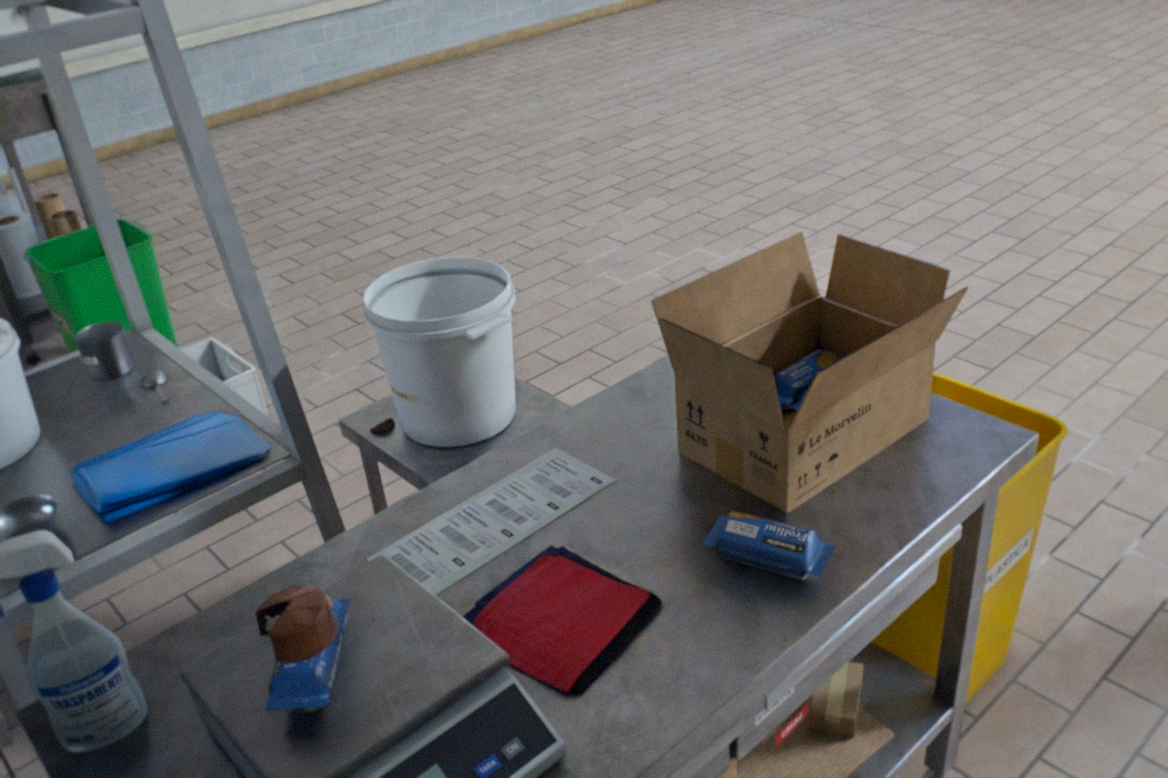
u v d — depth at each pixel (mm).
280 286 3899
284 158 5271
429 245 4117
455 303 2067
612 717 1057
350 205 4588
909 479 1353
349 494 2716
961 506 1311
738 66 6071
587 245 3985
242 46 5856
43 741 1084
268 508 2692
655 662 1117
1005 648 1994
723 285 1435
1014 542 1784
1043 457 1723
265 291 3871
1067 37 6105
